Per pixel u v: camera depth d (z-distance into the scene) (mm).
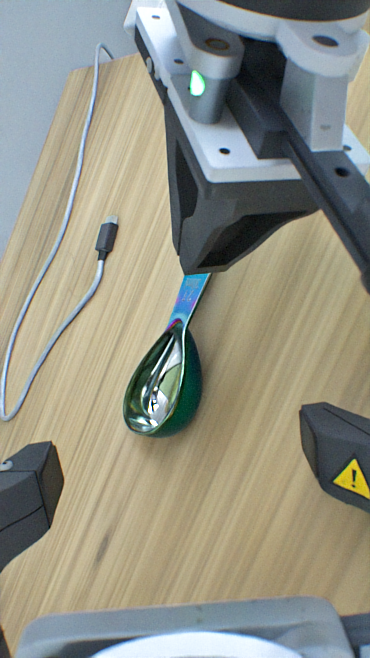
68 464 348
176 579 242
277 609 83
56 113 555
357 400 192
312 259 226
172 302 300
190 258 187
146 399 278
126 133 406
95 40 579
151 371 278
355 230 100
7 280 545
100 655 75
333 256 217
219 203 144
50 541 341
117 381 326
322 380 206
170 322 267
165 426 242
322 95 109
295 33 108
